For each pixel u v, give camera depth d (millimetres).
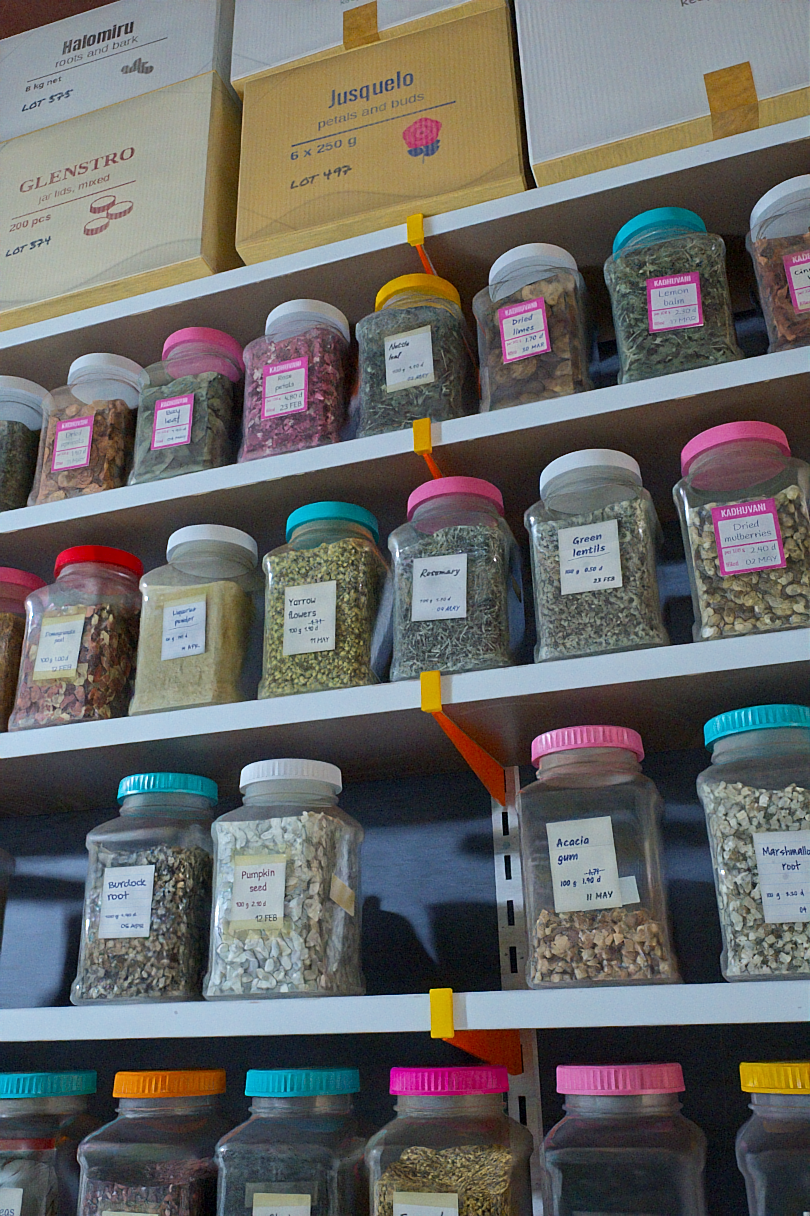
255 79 1334
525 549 1321
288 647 1042
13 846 1409
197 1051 1217
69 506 1201
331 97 1277
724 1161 1002
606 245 1195
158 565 1318
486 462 1097
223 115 1369
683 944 1086
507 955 1117
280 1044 1188
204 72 1404
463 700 949
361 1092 1138
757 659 874
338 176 1222
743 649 881
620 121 1102
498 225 1161
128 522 1206
